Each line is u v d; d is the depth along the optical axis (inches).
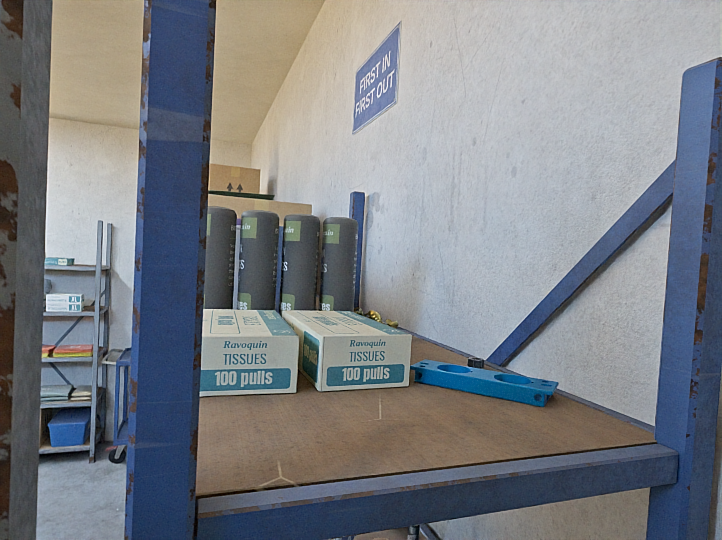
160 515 9.61
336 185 62.49
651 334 18.54
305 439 14.51
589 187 21.79
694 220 15.18
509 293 27.05
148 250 9.28
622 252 19.95
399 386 20.92
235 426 15.26
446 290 33.88
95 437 144.91
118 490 129.19
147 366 9.38
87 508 119.62
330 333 20.08
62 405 140.75
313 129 76.88
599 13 21.64
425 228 37.41
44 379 154.22
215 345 18.10
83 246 156.06
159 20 9.13
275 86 111.38
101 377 159.96
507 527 26.38
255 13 77.78
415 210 39.28
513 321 26.61
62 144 152.48
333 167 64.27
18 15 5.23
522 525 25.21
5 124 5.18
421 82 39.17
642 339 18.90
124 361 142.54
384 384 20.63
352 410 17.49
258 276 28.14
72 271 155.34
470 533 29.80
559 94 23.87
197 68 9.41
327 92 69.07
